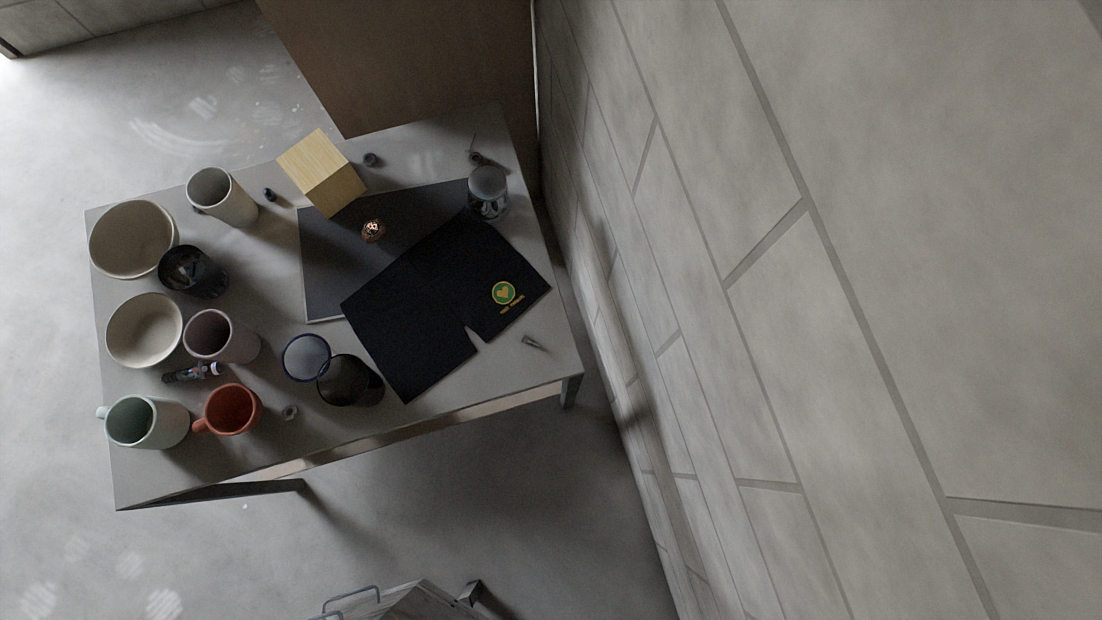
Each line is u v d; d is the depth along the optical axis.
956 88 0.252
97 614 1.623
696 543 1.075
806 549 0.565
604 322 1.400
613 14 0.676
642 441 1.349
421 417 1.031
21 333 1.827
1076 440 0.243
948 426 0.318
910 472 0.364
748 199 0.474
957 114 0.255
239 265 1.107
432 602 1.316
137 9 2.035
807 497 0.528
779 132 0.400
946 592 0.362
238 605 1.623
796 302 0.445
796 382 0.483
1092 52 0.196
